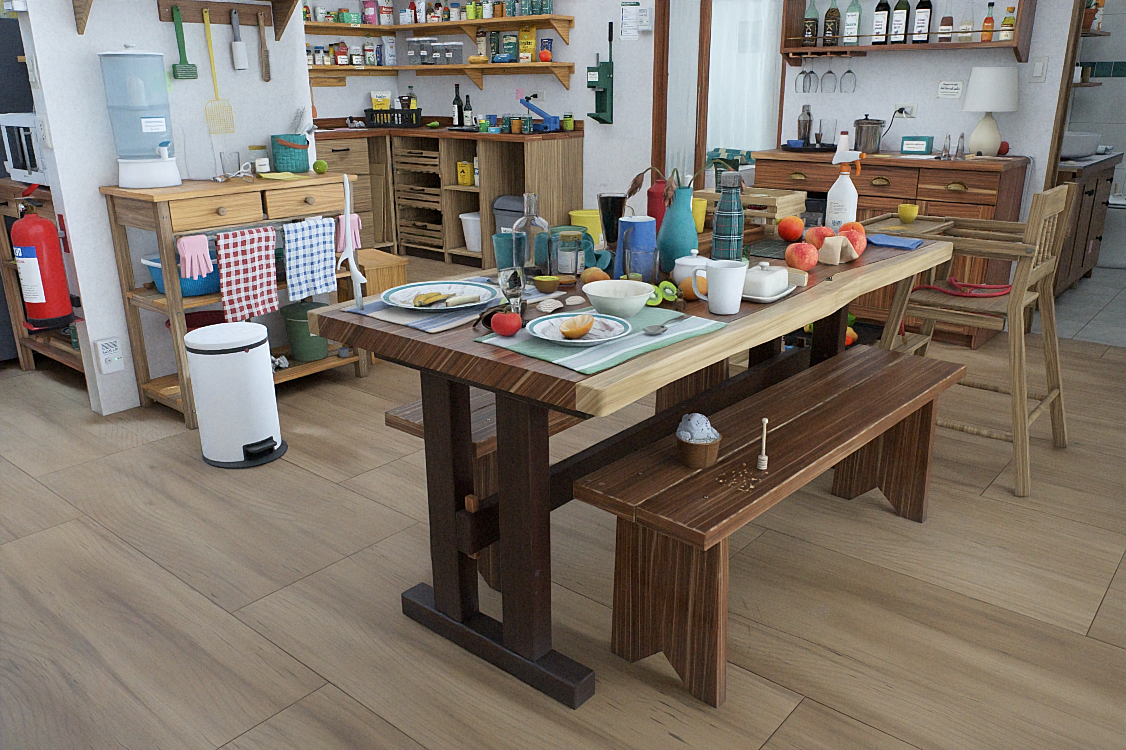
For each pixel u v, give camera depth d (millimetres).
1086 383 3670
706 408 2470
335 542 2445
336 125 6506
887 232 2778
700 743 1694
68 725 1754
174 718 1771
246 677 1892
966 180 3949
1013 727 1730
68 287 3226
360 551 2397
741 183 2205
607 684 1861
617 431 3205
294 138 3594
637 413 3377
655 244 2094
